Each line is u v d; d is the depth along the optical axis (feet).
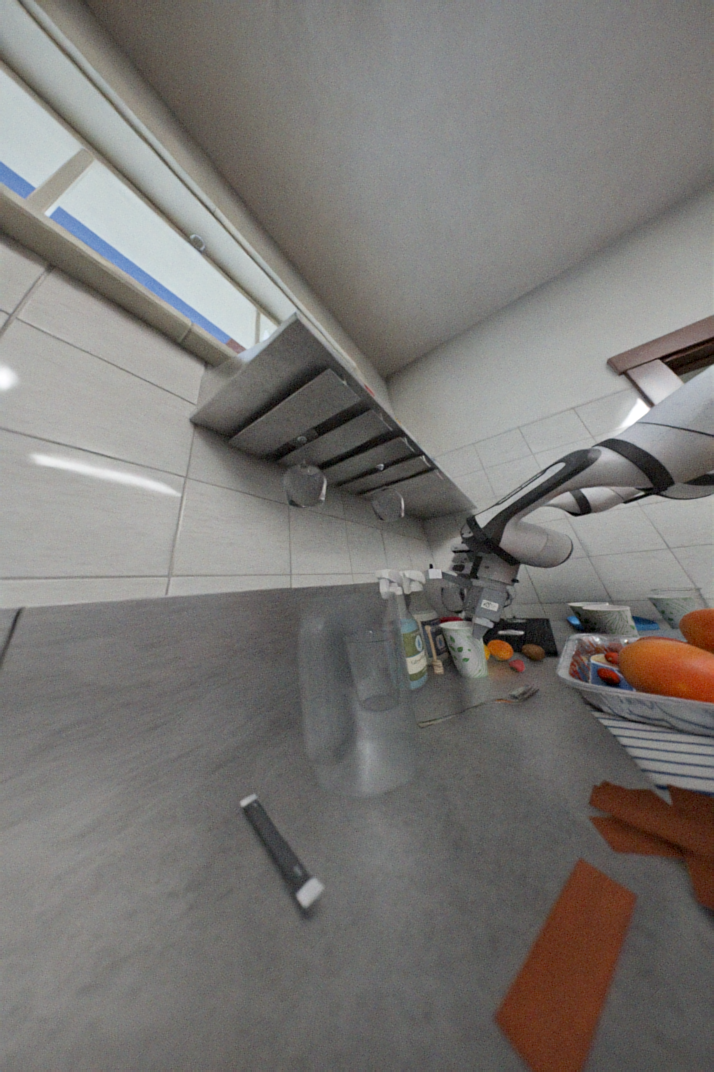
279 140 2.649
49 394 0.964
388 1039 0.323
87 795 0.629
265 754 0.919
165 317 1.384
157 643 0.839
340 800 0.692
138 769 0.710
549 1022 0.324
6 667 0.602
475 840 0.557
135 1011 0.363
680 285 3.121
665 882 0.456
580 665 1.312
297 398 1.210
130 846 0.612
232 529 1.380
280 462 1.789
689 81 2.519
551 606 3.030
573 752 0.796
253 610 1.147
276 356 1.056
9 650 0.614
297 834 0.606
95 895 0.514
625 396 3.148
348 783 0.750
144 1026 0.349
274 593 1.266
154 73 2.260
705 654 0.880
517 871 0.492
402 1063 0.306
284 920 0.449
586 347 3.546
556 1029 0.318
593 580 2.876
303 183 2.942
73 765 0.629
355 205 3.147
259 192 2.980
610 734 0.866
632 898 0.436
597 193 3.223
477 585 1.633
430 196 3.126
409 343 5.031
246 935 0.434
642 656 0.948
